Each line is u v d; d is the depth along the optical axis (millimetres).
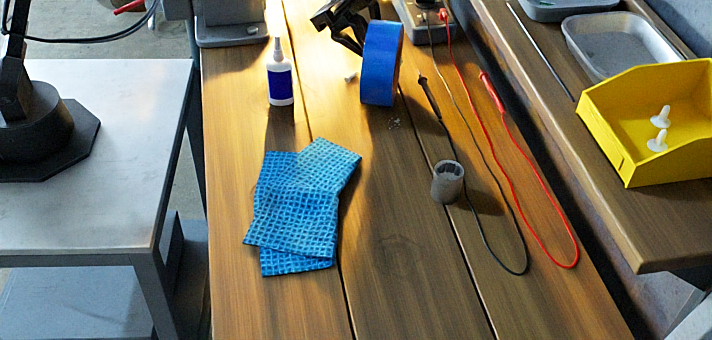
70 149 1101
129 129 1154
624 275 882
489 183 930
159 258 1028
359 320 767
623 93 613
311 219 863
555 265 830
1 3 2715
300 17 1226
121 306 1327
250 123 1009
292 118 1020
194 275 1507
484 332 760
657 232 520
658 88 618
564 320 773
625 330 766
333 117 1025
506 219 883
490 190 920
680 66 603
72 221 1002
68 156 1089
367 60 955
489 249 842
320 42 1170
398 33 962
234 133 992
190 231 1599
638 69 595
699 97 623
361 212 887
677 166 546
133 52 2492
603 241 926
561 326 767
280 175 923
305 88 1075
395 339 751
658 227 524
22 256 978
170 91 1232
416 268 823
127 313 1316
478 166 954
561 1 762
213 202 892
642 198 546
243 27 1171
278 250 831
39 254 973
